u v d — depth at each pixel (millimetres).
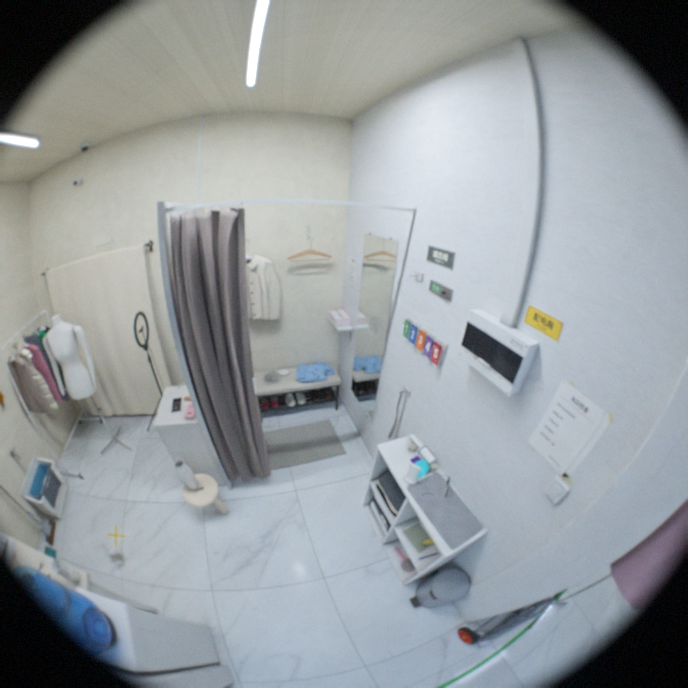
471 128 789
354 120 1815
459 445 1178
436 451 1366
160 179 1543
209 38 426
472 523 965
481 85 617
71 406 1907
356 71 953
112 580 669
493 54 446
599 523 364
